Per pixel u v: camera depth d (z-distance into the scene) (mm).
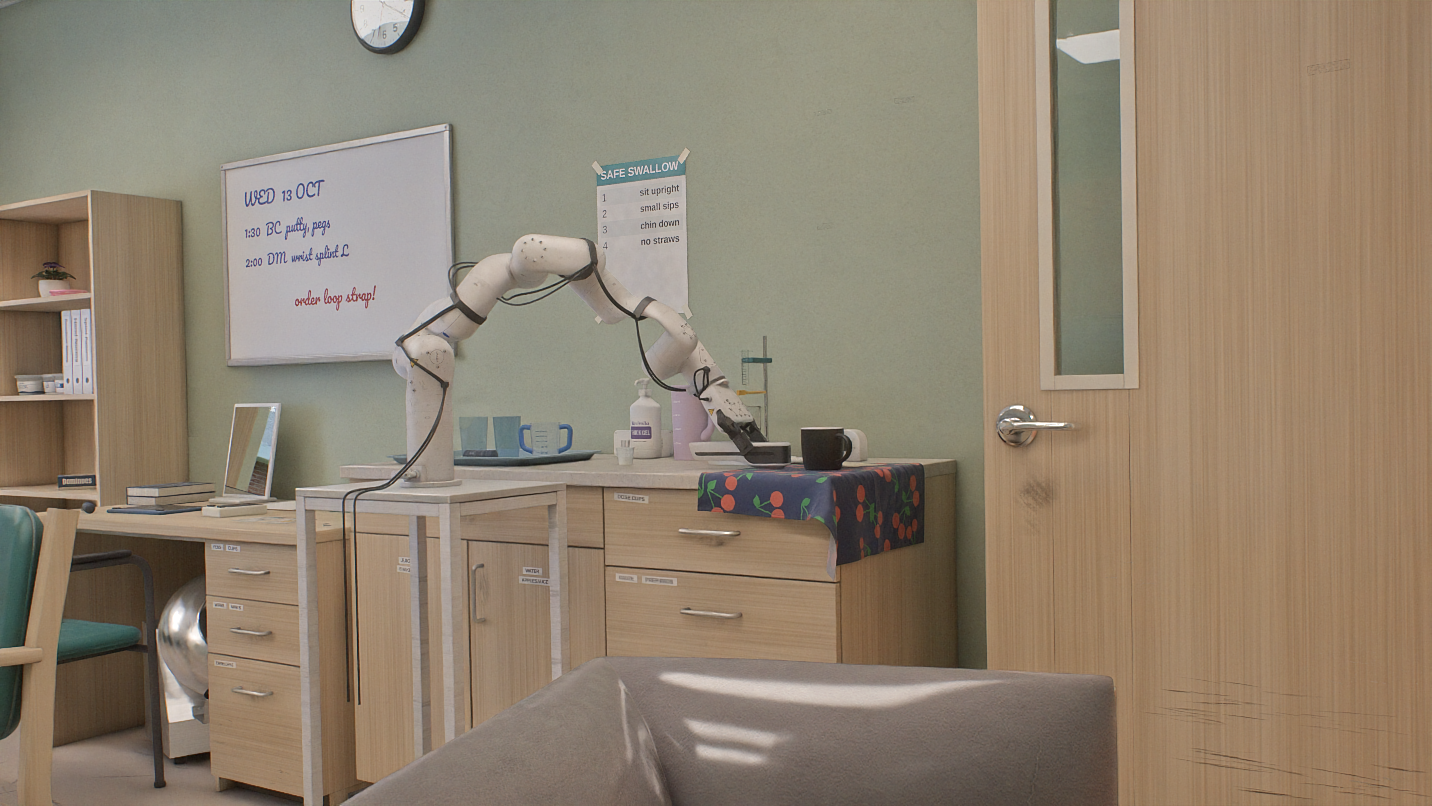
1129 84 2382
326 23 4133
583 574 2834
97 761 3835
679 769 1566
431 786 1198
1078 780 1515
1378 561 2180
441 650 3082
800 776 1517
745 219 3283
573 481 2809
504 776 1273
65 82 4963
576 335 3599
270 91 4295
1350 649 2207
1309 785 2249
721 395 2759
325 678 3307
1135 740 2413
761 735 1552
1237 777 2315
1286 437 2254
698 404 3138
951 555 2963
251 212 4349
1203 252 2321
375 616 3206
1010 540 2537
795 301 3209
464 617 3037
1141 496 2395
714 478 2598
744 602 2604
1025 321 2508
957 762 1505
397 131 3968
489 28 3747
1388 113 2152
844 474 2514
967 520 2974
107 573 4159
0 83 5222
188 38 4531
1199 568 2341
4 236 4831
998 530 2550
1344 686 2214
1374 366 2175
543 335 3666
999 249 2533
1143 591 2397
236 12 4381
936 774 1501
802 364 3203
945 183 2980
